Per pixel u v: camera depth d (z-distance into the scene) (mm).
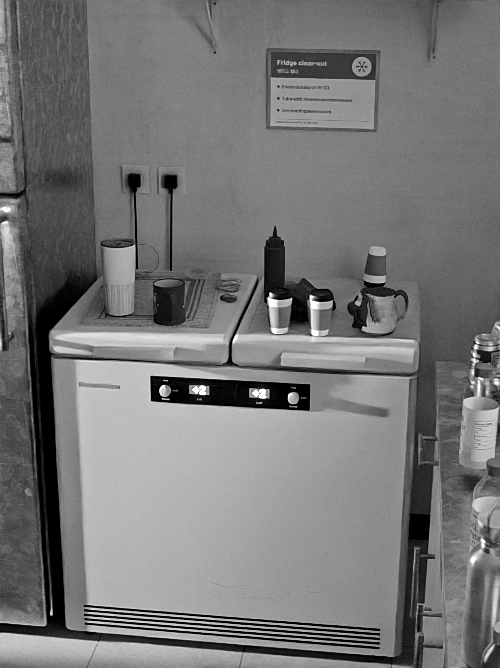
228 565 3028
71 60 3123
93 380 2907
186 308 3039
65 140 3108
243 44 3284
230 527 2991
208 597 3068
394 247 3417
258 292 3191
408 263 3427
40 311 2967
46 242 2988
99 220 3512
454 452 2219
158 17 3291
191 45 3305
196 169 3421
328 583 3006
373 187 3367
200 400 2882
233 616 3077
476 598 1530
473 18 3177
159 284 2938
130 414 2924
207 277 3295
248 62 3299
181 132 3391
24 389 2926
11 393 2935
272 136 3359
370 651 3056
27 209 2837
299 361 2774
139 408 2915
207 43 3297
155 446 2944
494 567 1506
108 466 2981
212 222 3467
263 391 2851
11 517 3054
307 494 2930
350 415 2845
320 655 3112
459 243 3387
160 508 3000
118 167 3450
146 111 3384
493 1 3156
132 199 3477
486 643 1541
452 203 3351
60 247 3113
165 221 3485
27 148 2799
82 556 3080
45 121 2927
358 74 3262
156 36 3309
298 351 2803
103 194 3484
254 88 3320
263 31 3265
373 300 2821
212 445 2921
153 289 2899
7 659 3083
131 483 2988
